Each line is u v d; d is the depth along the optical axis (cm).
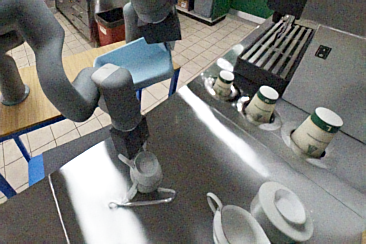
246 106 67.8
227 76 71.1
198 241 34.0
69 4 297.3
